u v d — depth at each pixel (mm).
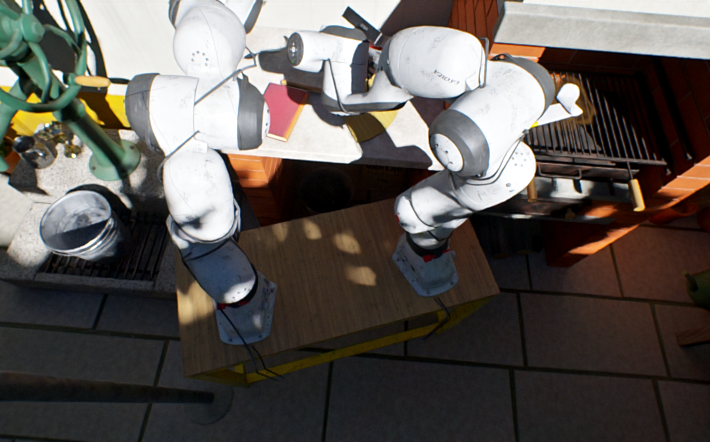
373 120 1245
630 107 1455
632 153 1241
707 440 1667
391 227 1253
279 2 1354
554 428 1669
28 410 1639
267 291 1091
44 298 1840
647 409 1711
